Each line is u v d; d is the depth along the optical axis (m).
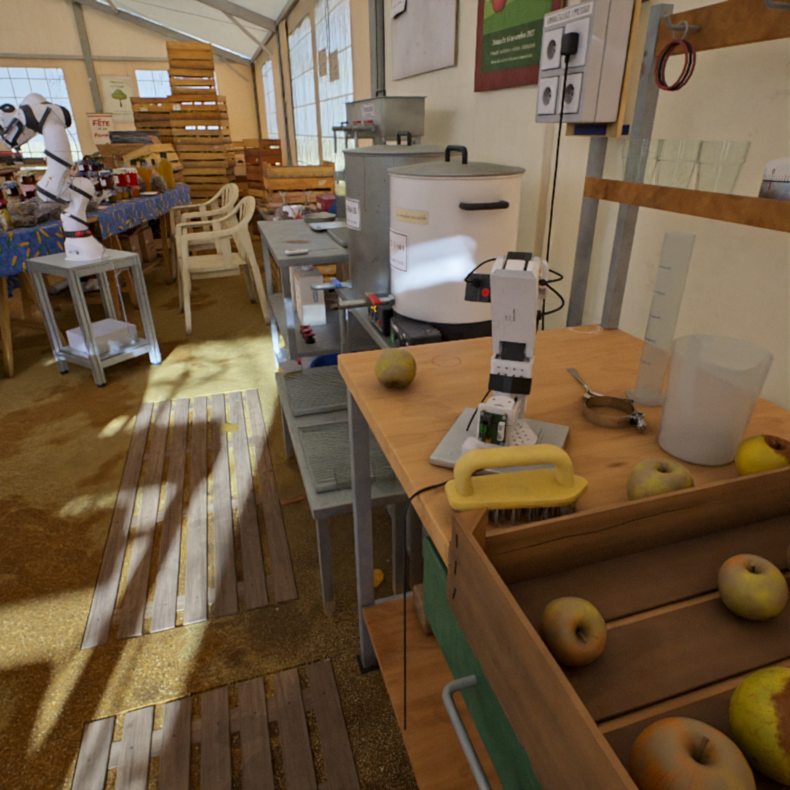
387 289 1.770
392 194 1.362
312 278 2.427
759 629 0.482
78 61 8.781
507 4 1.662
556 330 1.206
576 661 0.430
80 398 2.862
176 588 1.675
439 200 1.266
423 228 1.308
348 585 1.680
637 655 0.459
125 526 1.937
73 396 2.884
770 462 0.636
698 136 1.104
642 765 0.336
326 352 2.252
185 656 1.457
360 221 1.728
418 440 0.786
